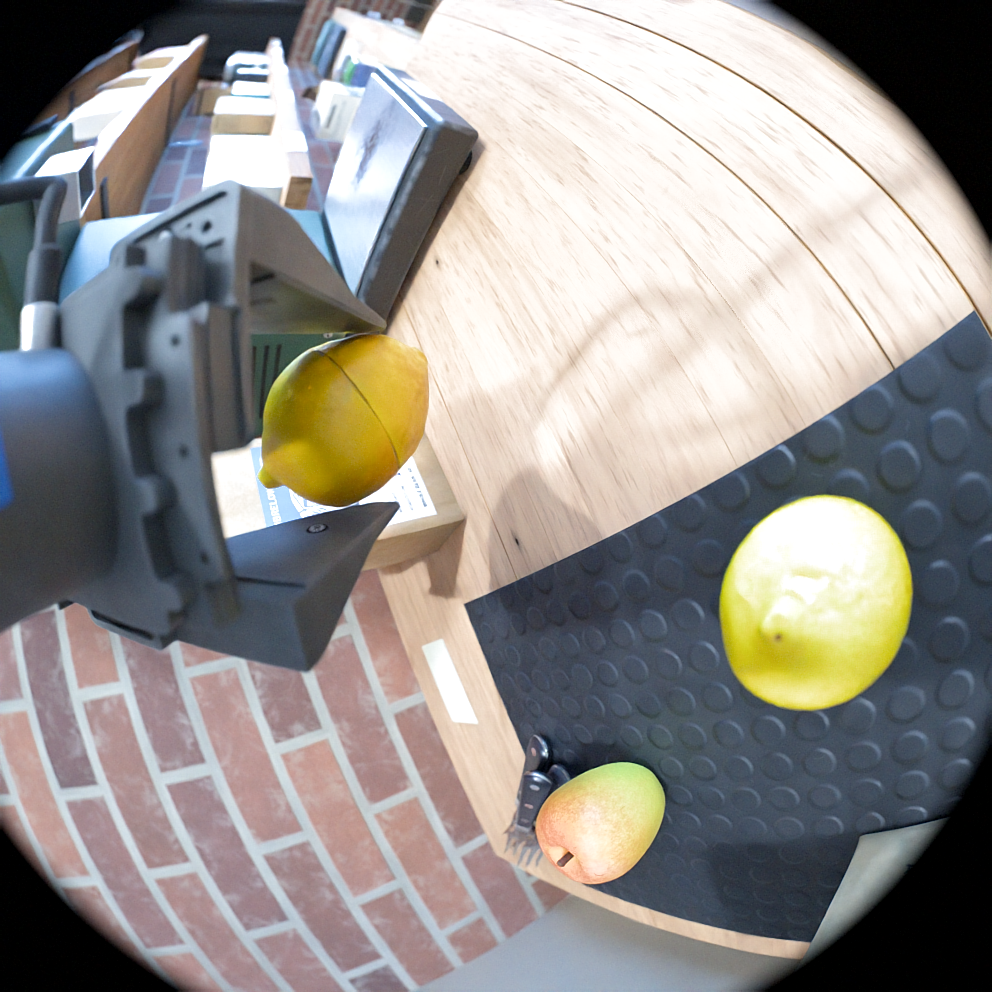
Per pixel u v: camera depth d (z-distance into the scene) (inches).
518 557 10.26
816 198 3.26
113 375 2.18
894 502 3.33
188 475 2.47
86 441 2.11
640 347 6.42
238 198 2.37
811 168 3.11
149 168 20.79
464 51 7.61
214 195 2.41
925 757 2.52
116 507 2.43
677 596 6.45
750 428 5.11
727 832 5.49
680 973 6.99
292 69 49.69
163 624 2.62
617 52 4.51
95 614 4.09
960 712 2.20
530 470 9.35
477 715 13.74
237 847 11.02
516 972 10.26
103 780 9.45
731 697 5.63
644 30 3.85
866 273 3.09
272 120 19.88
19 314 5.62
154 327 2.26
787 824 4.40
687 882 6.20
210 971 6.66
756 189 3.93
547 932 12.82
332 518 5.60
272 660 3.66
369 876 12.74
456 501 12.13
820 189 3.15
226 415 2.71
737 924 4.74
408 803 15.25
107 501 2.33
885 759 3.12
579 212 6.66
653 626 6.95
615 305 6.62
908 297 2.69
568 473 8.40
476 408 10.63
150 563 2.48
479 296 9.66
